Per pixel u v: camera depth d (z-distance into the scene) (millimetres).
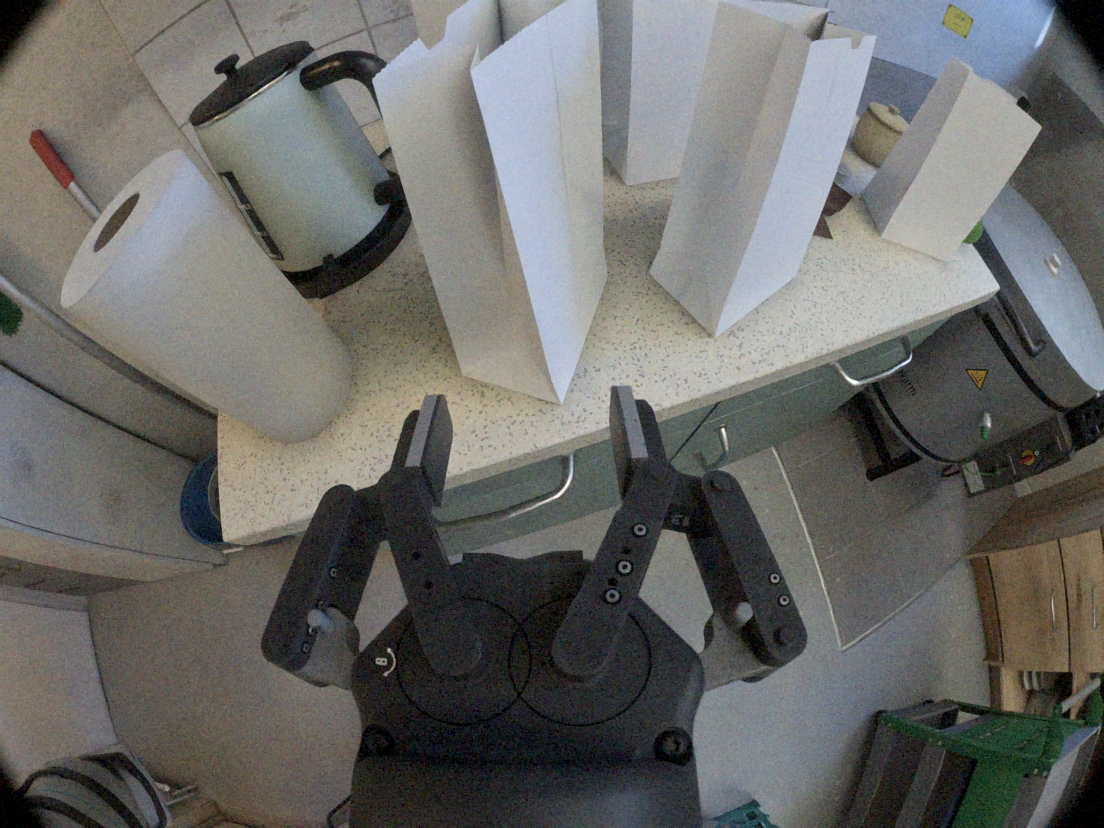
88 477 646
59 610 865
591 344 337
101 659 982
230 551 952
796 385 486
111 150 288
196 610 1098
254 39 289
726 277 281
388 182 333
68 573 696
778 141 167
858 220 379
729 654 86
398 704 75
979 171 229
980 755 354
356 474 311
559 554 105
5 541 358
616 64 312
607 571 93
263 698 992
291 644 83
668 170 393
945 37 363
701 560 119
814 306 339
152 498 891
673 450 596
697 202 261
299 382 273
